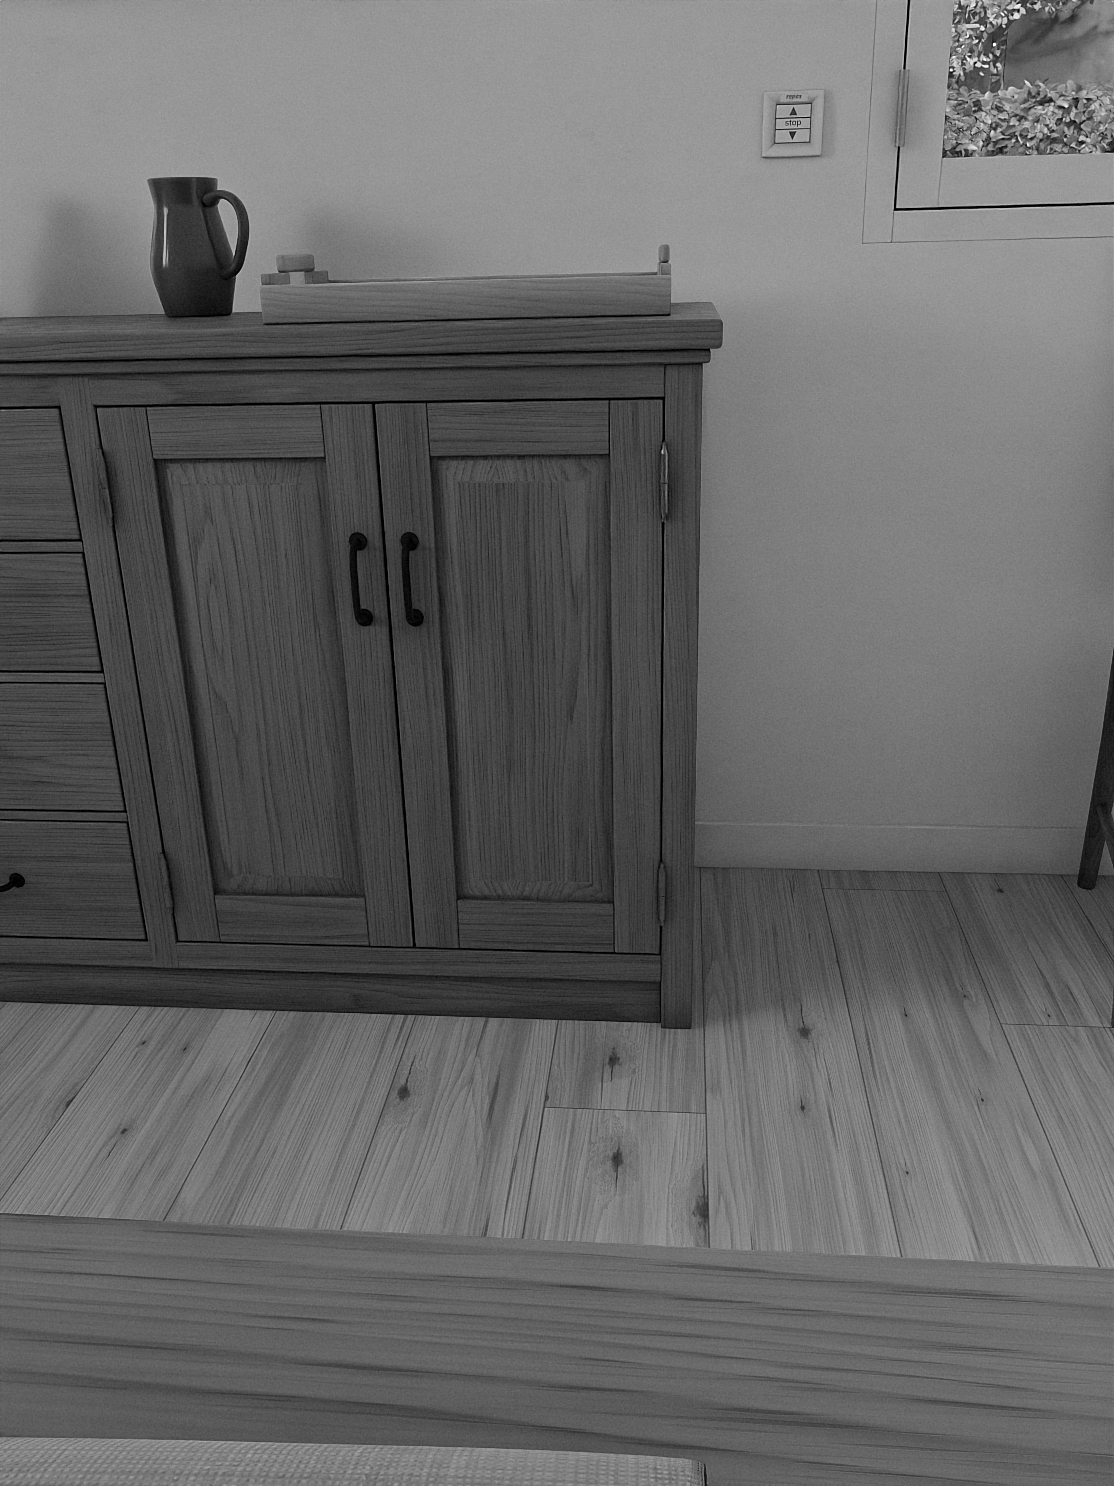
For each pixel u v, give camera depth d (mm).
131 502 1450
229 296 1696
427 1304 252
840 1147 1419
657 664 1463
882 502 1841
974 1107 1479
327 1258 264
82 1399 233
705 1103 1498
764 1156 1408
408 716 1516
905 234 1708
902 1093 1507
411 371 1367
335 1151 1433
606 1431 224
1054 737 1947
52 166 1778
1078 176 1663
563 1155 1418
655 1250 264
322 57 1695
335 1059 1599
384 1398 231
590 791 1532
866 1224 1306
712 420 1821
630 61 1663
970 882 2001
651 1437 222
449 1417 227
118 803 1596
